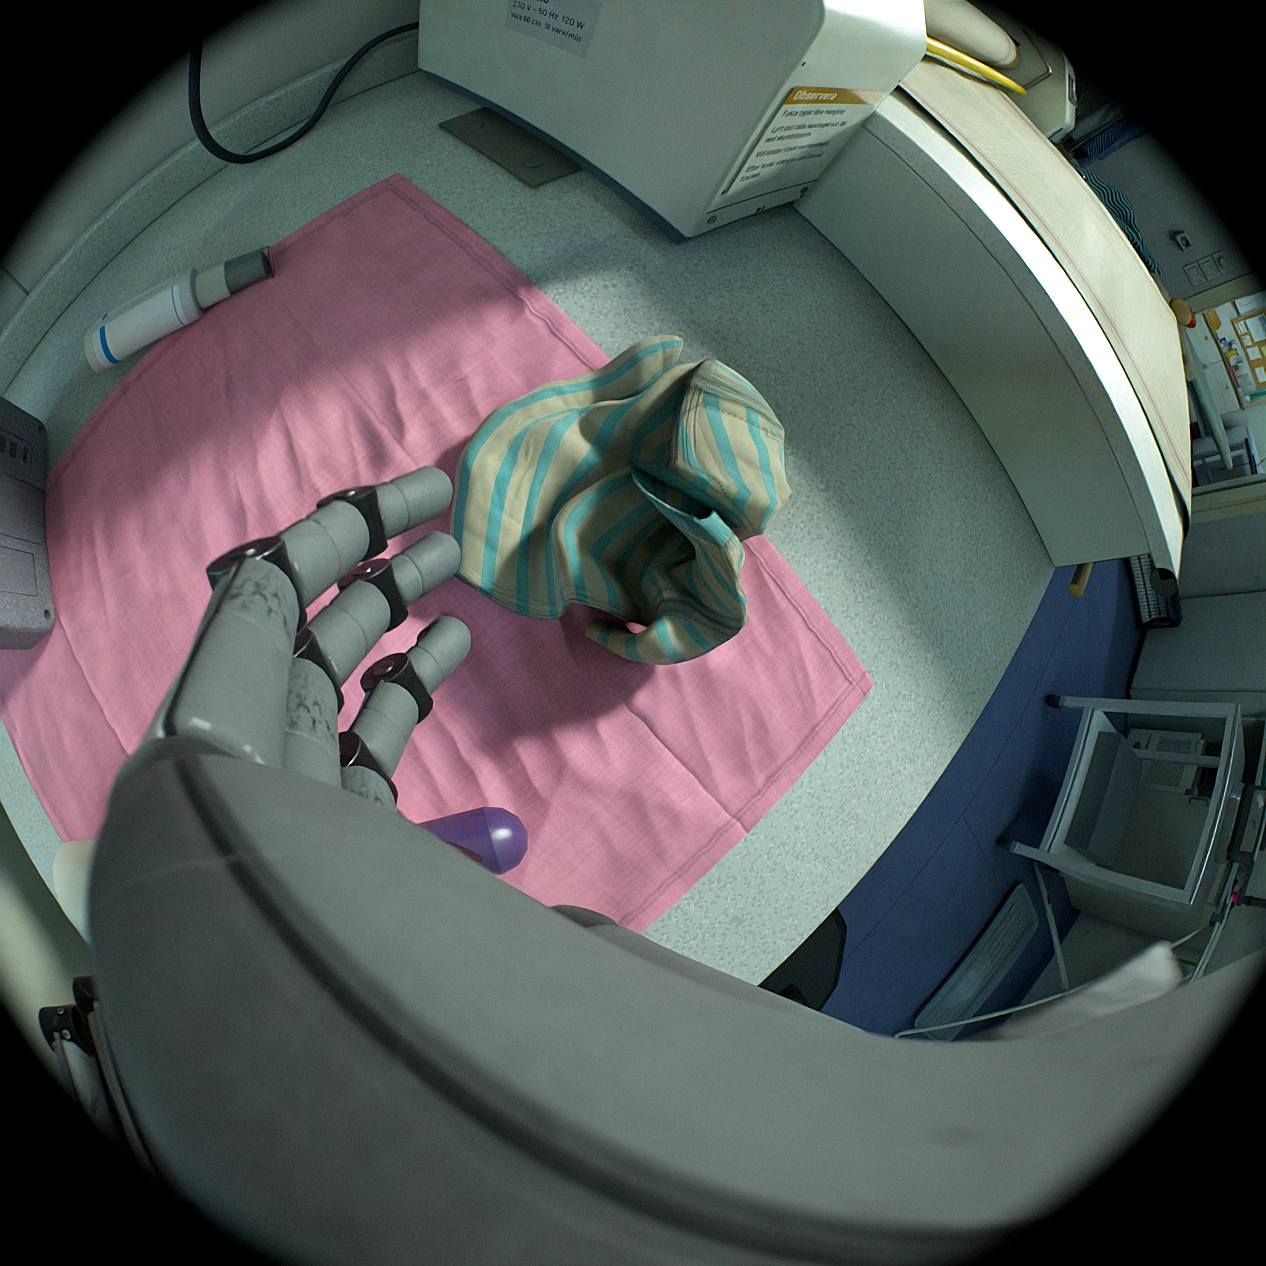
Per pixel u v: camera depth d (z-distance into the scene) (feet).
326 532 0.276
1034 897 4.490
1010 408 0.776
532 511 0.612
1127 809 3.577
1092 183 1.306
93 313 0.455
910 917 3.925
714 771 0.702
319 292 0.589
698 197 0.594
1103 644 4.920
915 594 0.805
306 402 0.588
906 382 0.832
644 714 0.681
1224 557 3.595
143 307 0.415
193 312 0.488
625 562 0.657
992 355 0.726
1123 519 0.677
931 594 0.815
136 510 0.515
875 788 0.773
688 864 0.689
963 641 0.833
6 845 0.873
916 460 0.823
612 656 0.675
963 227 0.562
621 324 0.701
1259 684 2.564
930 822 3.976
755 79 0.349
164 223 0.487
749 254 0.764
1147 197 1.618
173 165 0.384
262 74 0.347
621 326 0.701
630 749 0.676
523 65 0.490
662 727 0.686
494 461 0.583
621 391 0.640
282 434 0.580
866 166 0.597
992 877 4.234
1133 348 0.648
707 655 0.705
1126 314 0.678
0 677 0.402
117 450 0.500
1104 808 3.382
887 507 0.798
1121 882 2.556
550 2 0.325
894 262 0.741
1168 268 2.114
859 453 0.789
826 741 0.746
